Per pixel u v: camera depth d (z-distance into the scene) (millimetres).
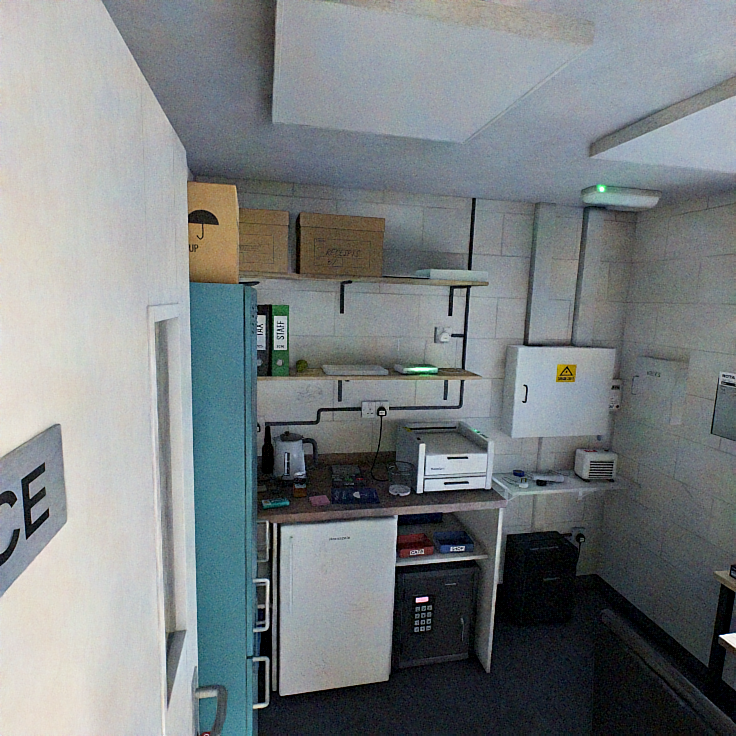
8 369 250
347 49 939
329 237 2032
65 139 321
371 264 2090
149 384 550
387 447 2542
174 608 794
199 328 938
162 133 618
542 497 2750
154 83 1217
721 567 2153
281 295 2304
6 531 243
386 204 2344
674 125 1272
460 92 1115
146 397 538
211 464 984
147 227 541
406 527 2481
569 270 2609
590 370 2586
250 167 1986
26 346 269
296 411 2407
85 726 358
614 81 1125
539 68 990
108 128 408
